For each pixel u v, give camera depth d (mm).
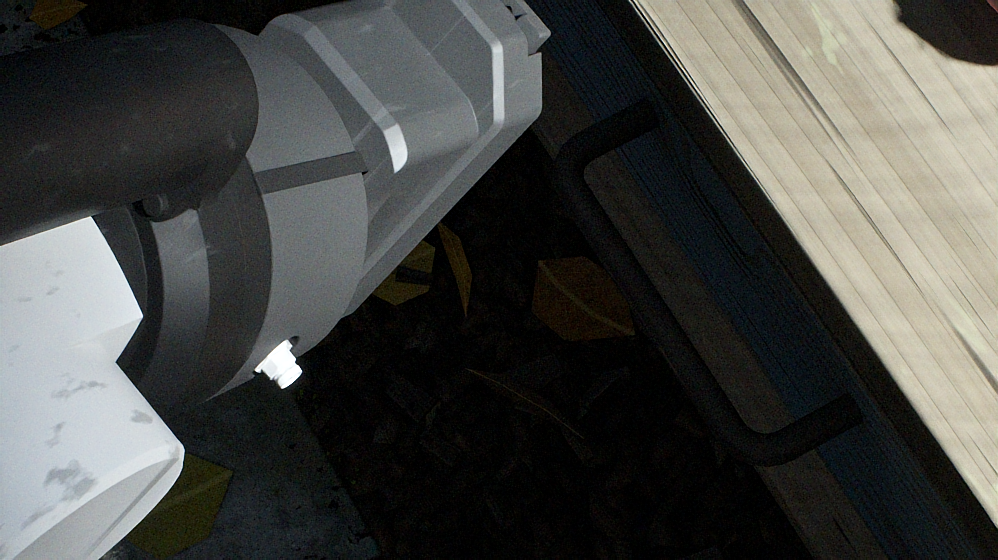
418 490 1425
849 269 540
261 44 495
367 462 1435
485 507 1417
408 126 513
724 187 636
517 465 1428
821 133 557
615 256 644
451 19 536
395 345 1469
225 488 1428
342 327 1474
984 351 529
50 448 386
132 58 406
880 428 611
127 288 423
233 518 1422
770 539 1396
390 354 1466
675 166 674
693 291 1174
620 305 1466
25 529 381
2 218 372
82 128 386
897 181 550
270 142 469
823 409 621
